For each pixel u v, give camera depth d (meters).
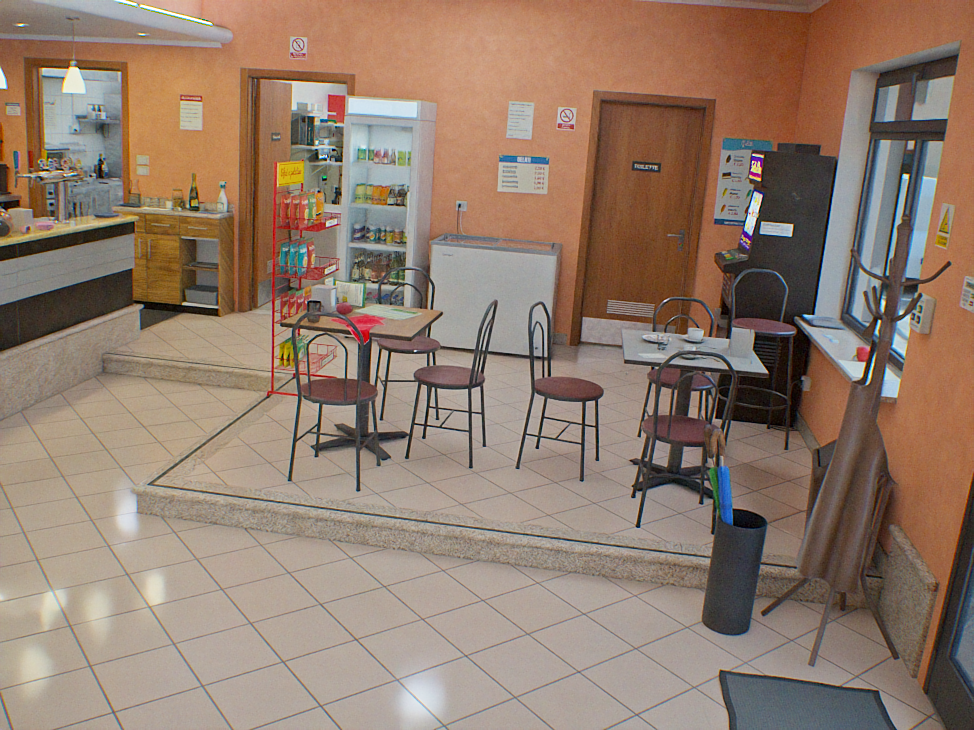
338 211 9.086
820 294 5.834
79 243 6.069
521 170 7.538
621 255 7.700
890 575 3.816
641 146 7.458
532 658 3.409
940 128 4.233
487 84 7.407
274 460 4.780
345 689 3.134
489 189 7.615
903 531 3.771
